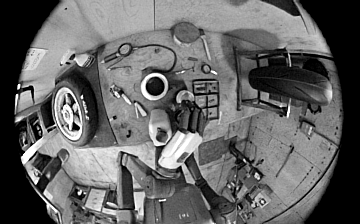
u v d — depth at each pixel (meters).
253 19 0.209
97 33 0.218
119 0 0.103
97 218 0.873
